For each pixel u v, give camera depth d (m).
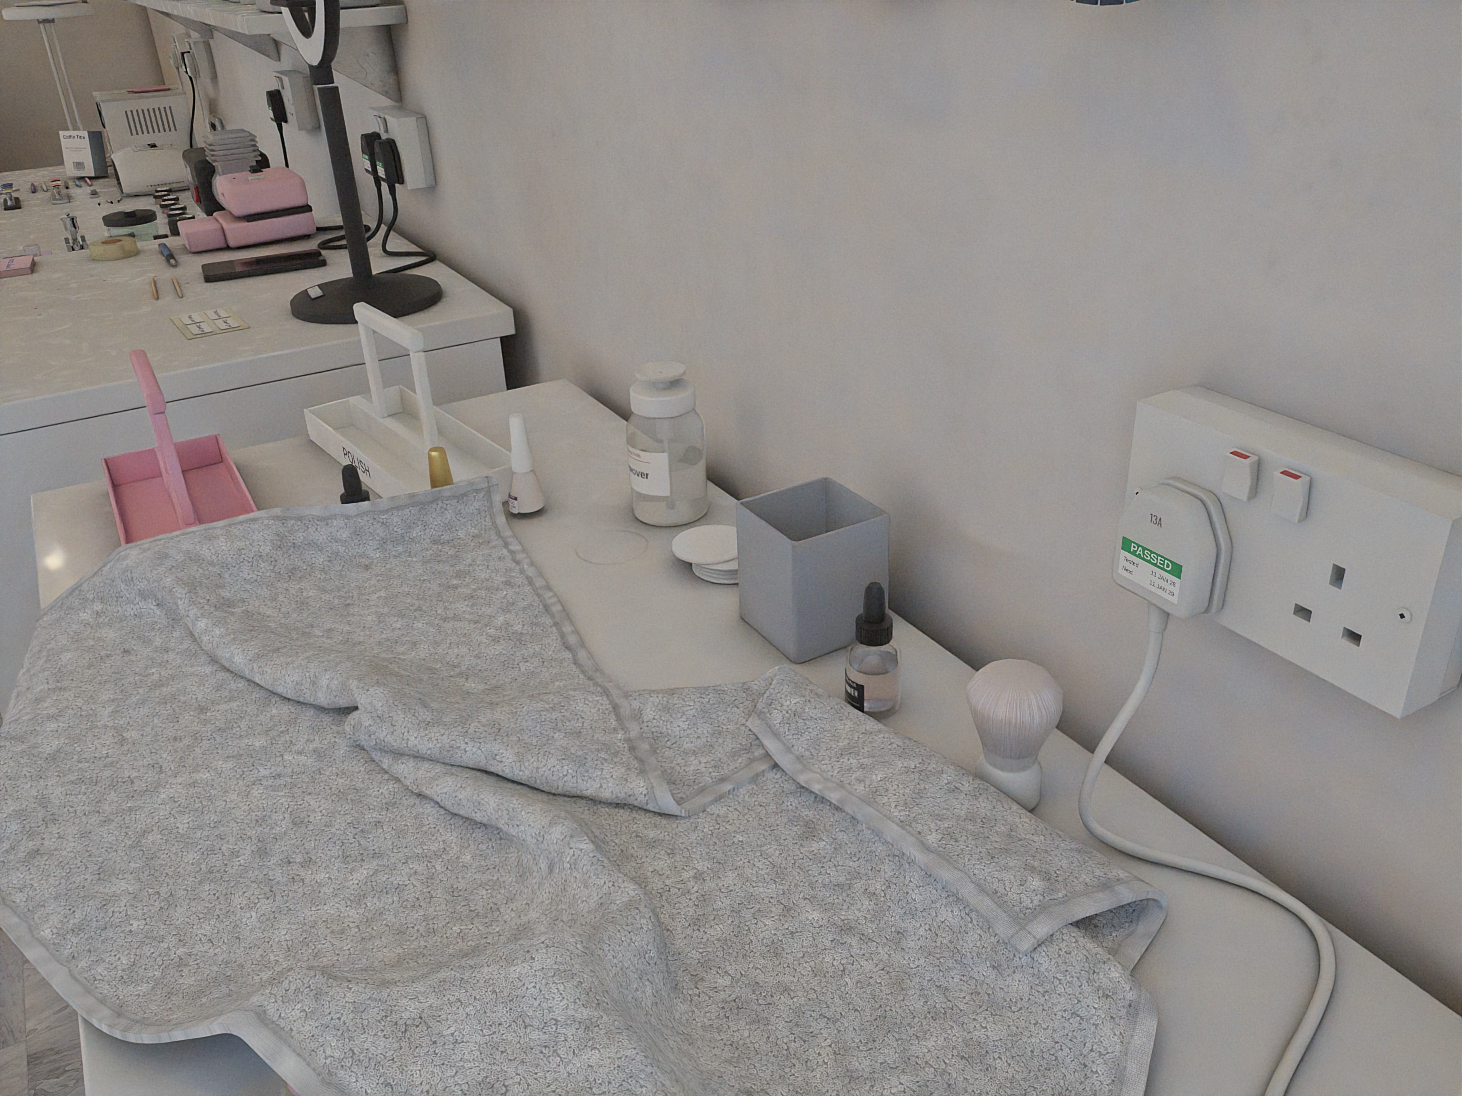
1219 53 0.493
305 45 1.244
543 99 1.145
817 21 0.729
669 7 0.884
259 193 1.627
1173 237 0.538
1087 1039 0.469
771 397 0.904
